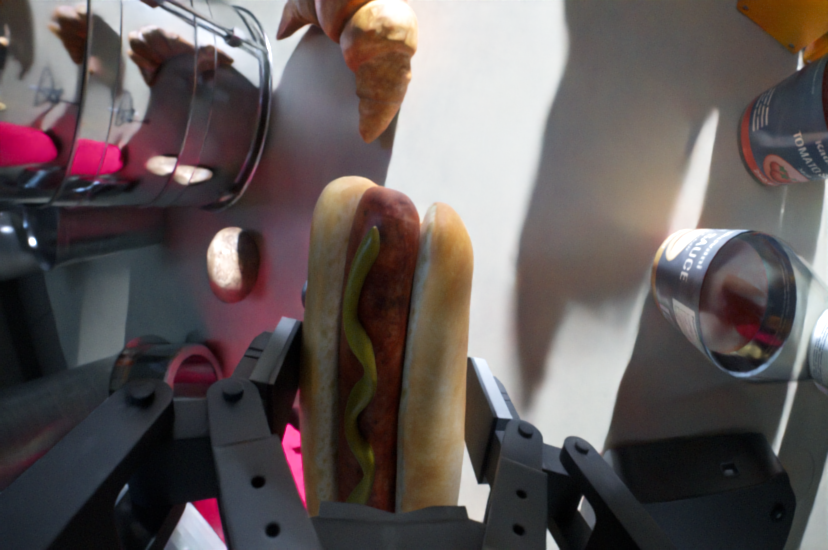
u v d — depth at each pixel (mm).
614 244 228
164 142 122
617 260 230
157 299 216
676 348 242
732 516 207
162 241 207
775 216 227
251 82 174
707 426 254
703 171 220
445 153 213
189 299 219
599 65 206
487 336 236
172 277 214
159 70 105
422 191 216
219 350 229
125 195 116
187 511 108
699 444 238
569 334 237
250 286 207
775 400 253
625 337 239
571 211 223
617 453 229
